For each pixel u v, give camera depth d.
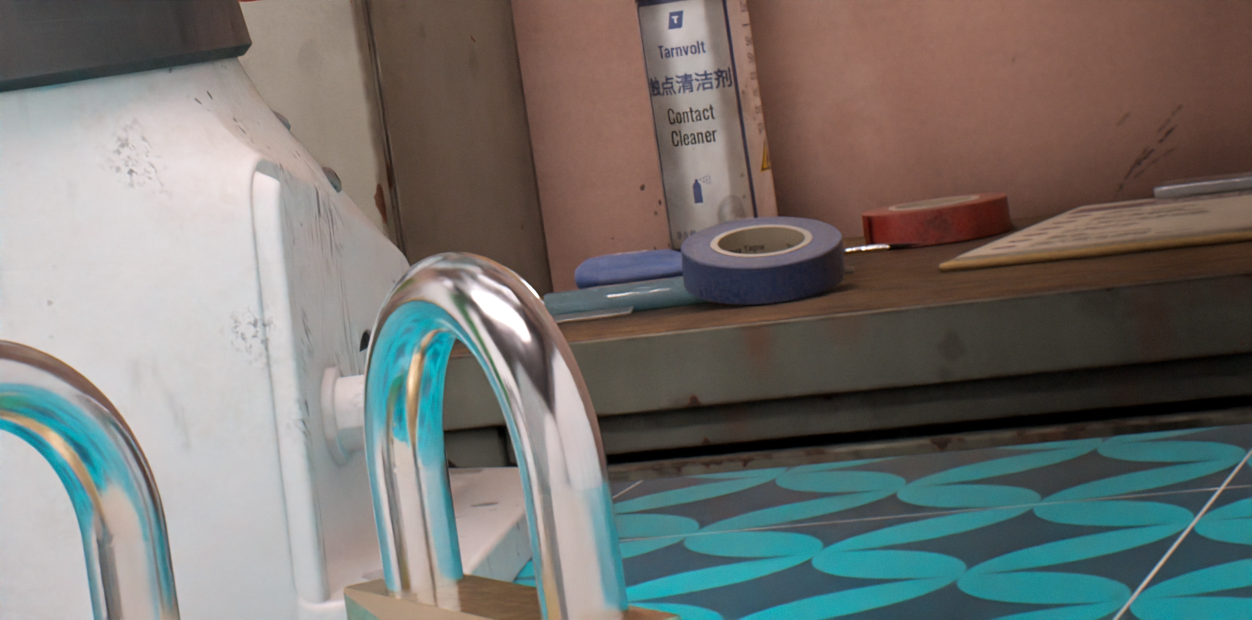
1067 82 1.790
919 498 0.706
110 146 0.618
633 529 0.720
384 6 1.741
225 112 0.648
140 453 0.375
